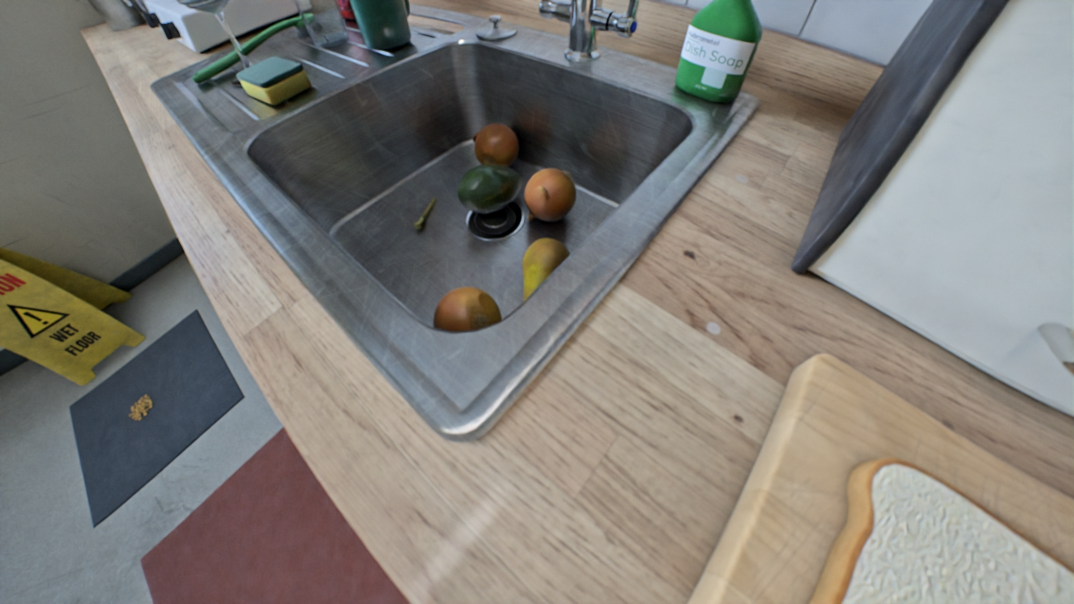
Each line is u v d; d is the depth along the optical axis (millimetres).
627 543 147
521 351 201
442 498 159
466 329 331
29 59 868
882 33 303
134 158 1180
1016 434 160
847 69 337
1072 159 129
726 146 321
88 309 1060
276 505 901
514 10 576
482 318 338
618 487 161
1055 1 131
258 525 869
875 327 204
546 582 139
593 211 514
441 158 603
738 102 372
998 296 156
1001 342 164
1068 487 145
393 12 468
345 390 191
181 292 1367
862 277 203
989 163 142
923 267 175
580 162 516
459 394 187
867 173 174
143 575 785
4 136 900
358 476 165
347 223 515
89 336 1083
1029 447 156
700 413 179
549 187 445
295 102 418
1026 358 159
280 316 221
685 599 133
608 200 523
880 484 124
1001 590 102
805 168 303
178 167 339
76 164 1047
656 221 258
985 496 128
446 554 146
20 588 772
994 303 158
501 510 156
